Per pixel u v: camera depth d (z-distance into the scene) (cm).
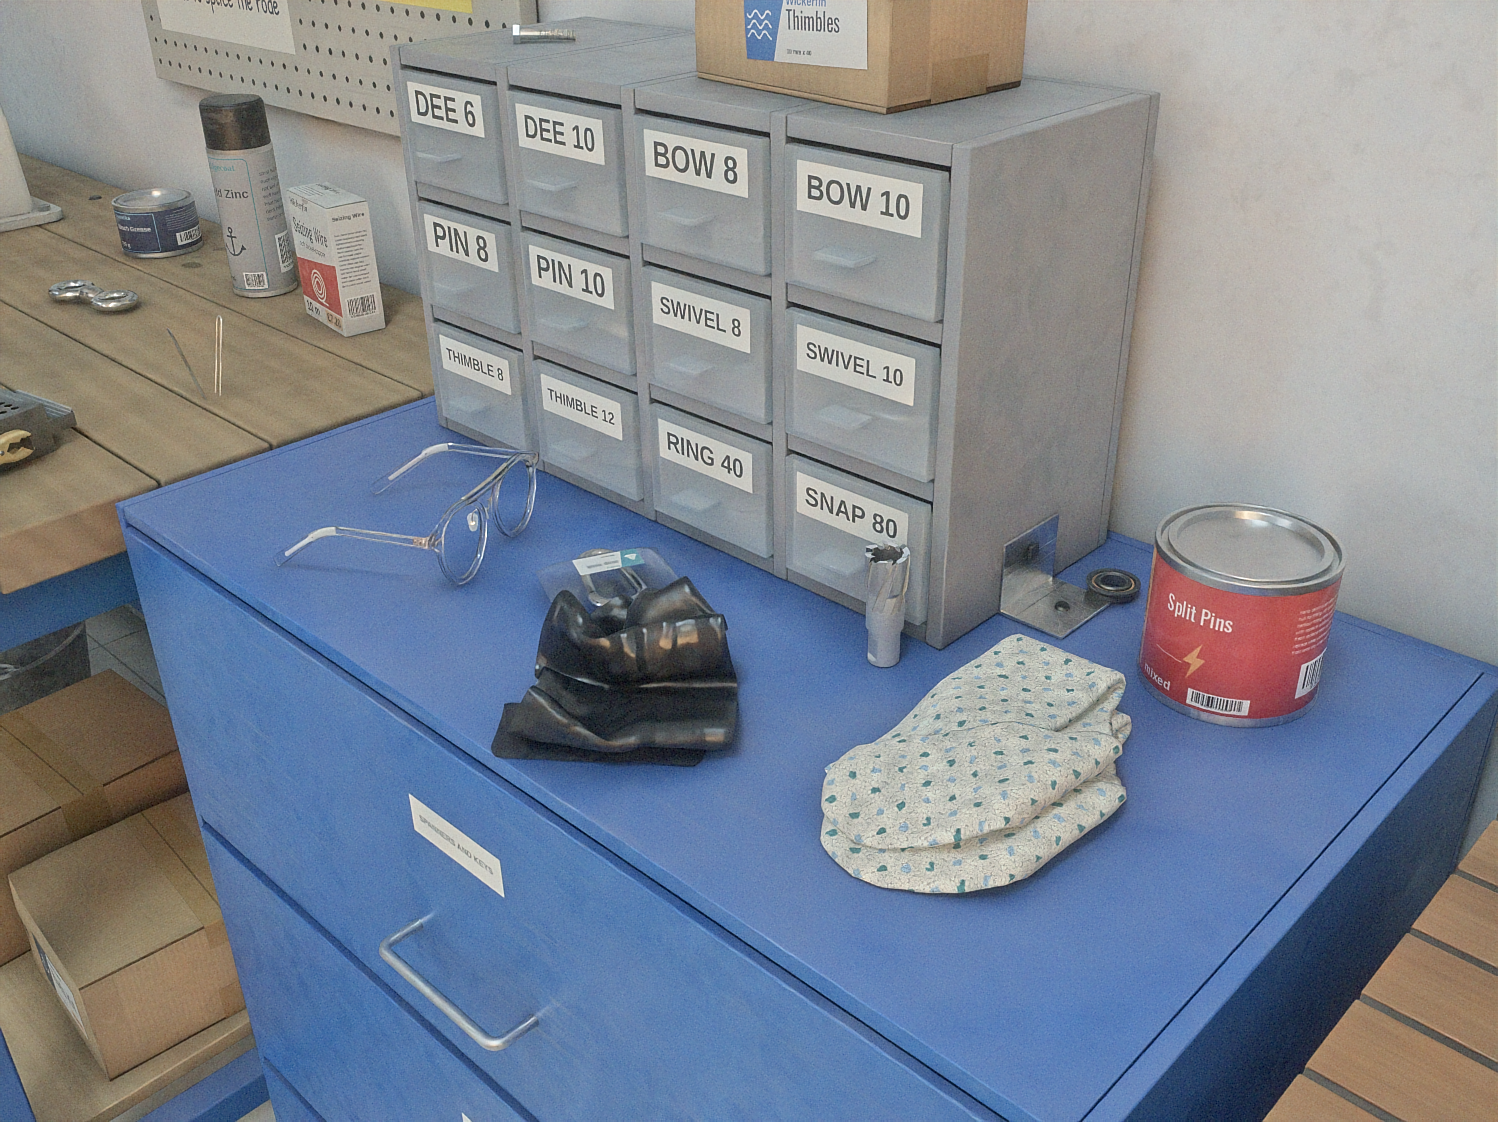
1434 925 58.6
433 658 85.4
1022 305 79.0
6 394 115.8
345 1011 109.1
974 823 66.0
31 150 216.1
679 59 95.0
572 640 79.1
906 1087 59.8
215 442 117.1
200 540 99.5
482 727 79.0
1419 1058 52.6
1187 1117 62.1
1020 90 83.5
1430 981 55.9
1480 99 73.9
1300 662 76.3
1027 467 85.5
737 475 91.8
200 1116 139.2
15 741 163.9
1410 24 75.0
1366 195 79.7
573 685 79.0
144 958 137.8
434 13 129.5
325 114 148.8
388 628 88.6
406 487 106.6
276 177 147.8
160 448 116.2
